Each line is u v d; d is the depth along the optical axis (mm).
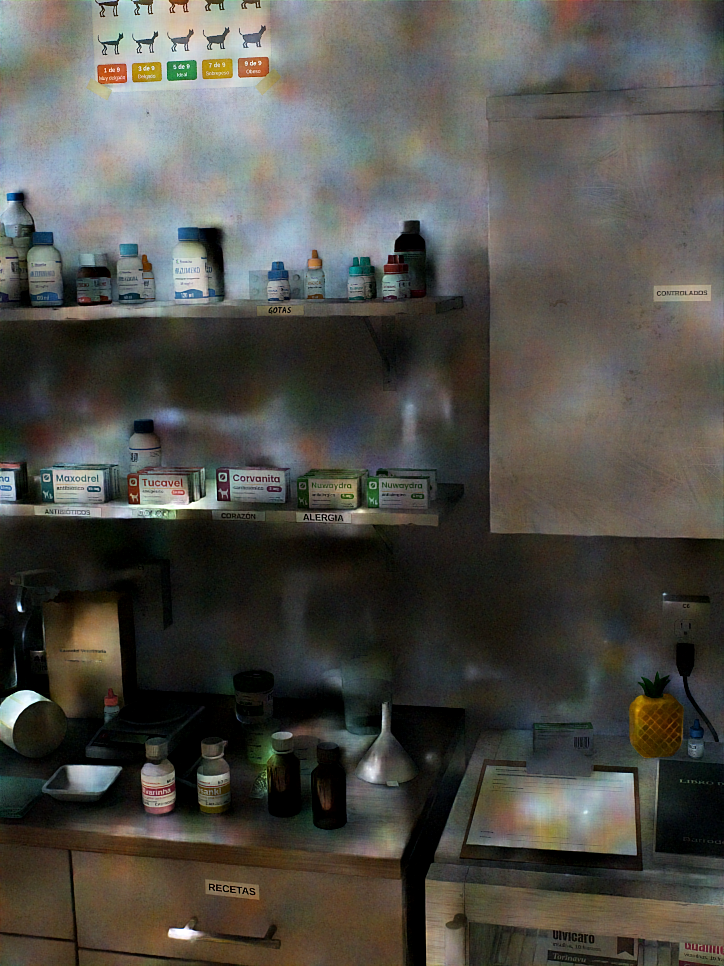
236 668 2194
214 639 2193
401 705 2128
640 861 1600
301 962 1658
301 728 2034
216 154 2039
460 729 2063
